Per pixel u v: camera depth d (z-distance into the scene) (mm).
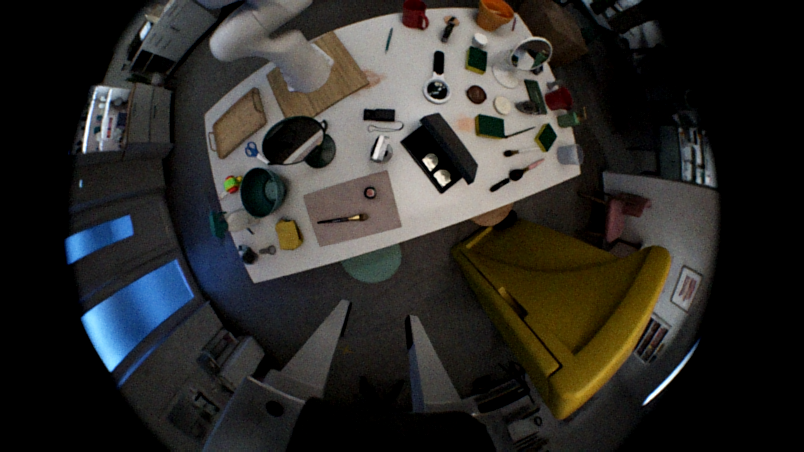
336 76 508
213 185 1315
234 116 524
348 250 640
